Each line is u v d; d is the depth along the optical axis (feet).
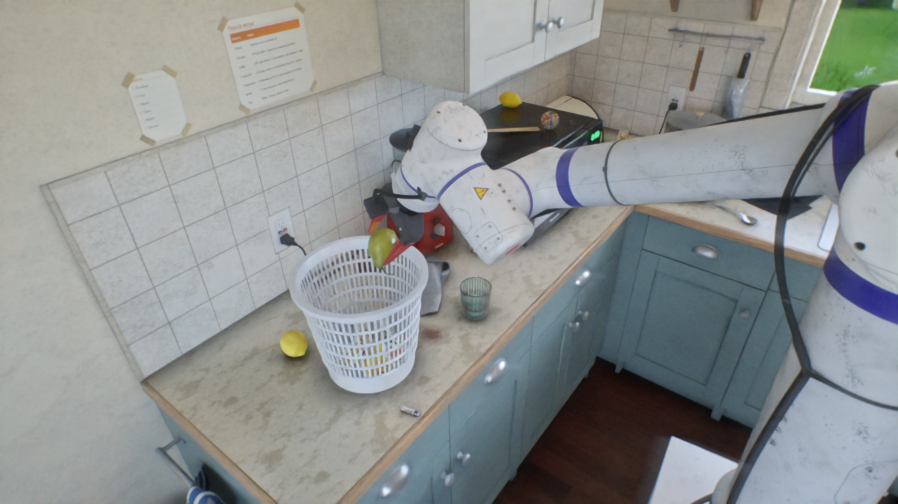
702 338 6.822
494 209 2.662
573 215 6.141
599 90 8.171
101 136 3.354
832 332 1.576
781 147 1.944
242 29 3.851
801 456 1.788
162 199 3.792
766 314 6.121
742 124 2.113
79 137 3.259
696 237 6.216
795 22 6.269
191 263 4.148
